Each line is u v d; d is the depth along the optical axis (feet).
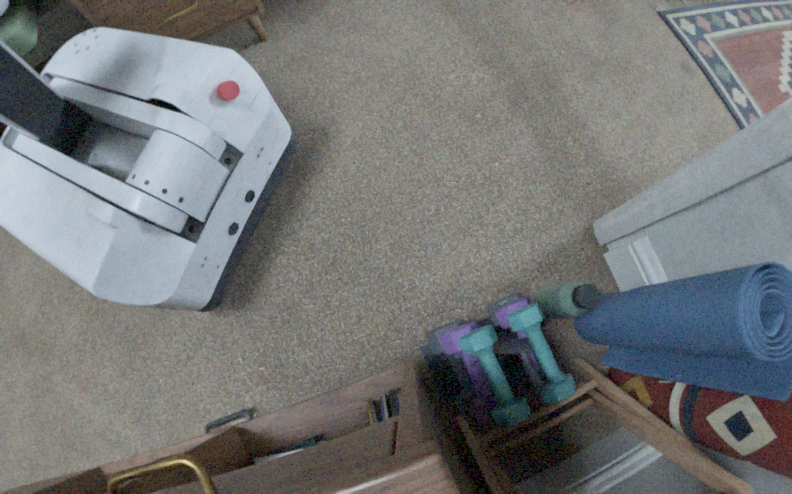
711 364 1.635
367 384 2.179
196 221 2.212
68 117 2.052
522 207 2.966
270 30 3.434
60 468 2.515
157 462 0.681
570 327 2.754
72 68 1.973
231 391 2.697
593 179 3.010
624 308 2.047
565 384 1.741
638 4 3.489
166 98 1.774
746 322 1.126
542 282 2.835
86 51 2.001
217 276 2.492
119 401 2.672
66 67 1.981
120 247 1.735
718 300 1.270
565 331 2.749
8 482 2.449
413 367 1.776
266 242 2.946
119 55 1.966
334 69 3.290
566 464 2.441
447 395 2.641
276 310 2.829
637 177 3.010
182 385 2.706
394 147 3.097
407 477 0.437
